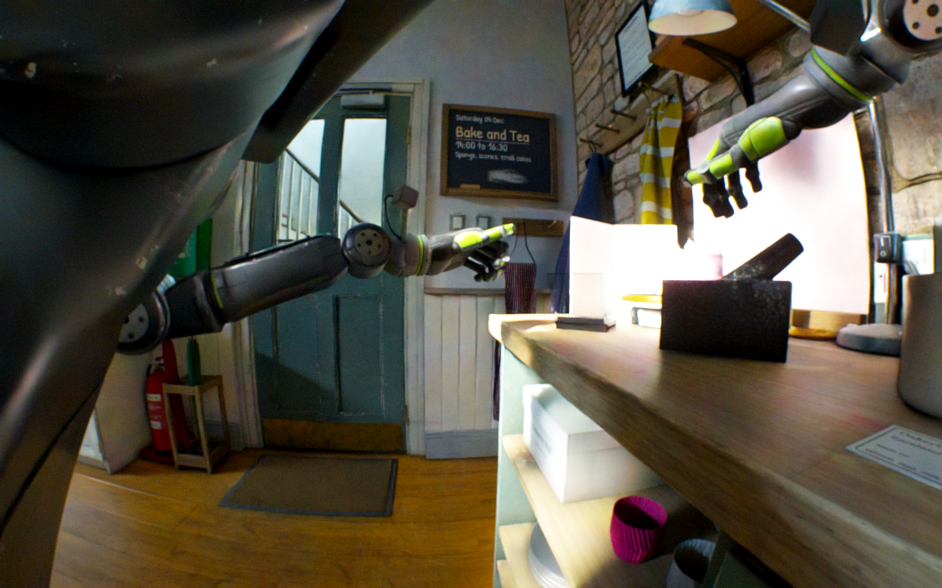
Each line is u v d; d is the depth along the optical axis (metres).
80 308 0.061
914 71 0.256
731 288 0.271
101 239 0.065
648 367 0.254
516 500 0.715
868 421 0.104
